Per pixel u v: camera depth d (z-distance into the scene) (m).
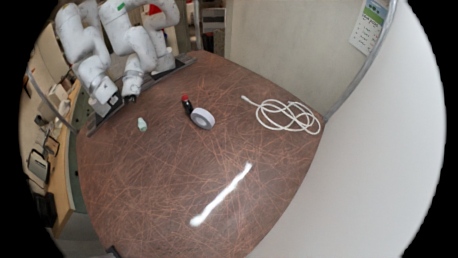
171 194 0.256
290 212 0.218
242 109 0.424
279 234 0.175
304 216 0.162
